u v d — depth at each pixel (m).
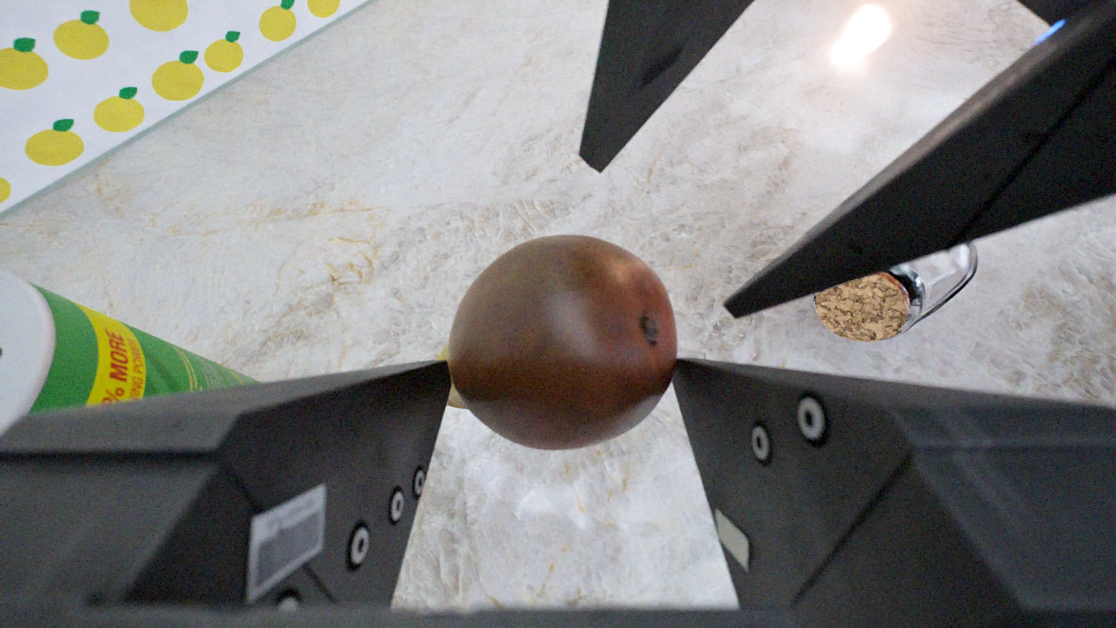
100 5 0.307
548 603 0.239
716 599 0.240
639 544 0.251
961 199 0.068
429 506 0.258
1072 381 0.291
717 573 0.245
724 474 0.098
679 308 0.311
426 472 0.116
